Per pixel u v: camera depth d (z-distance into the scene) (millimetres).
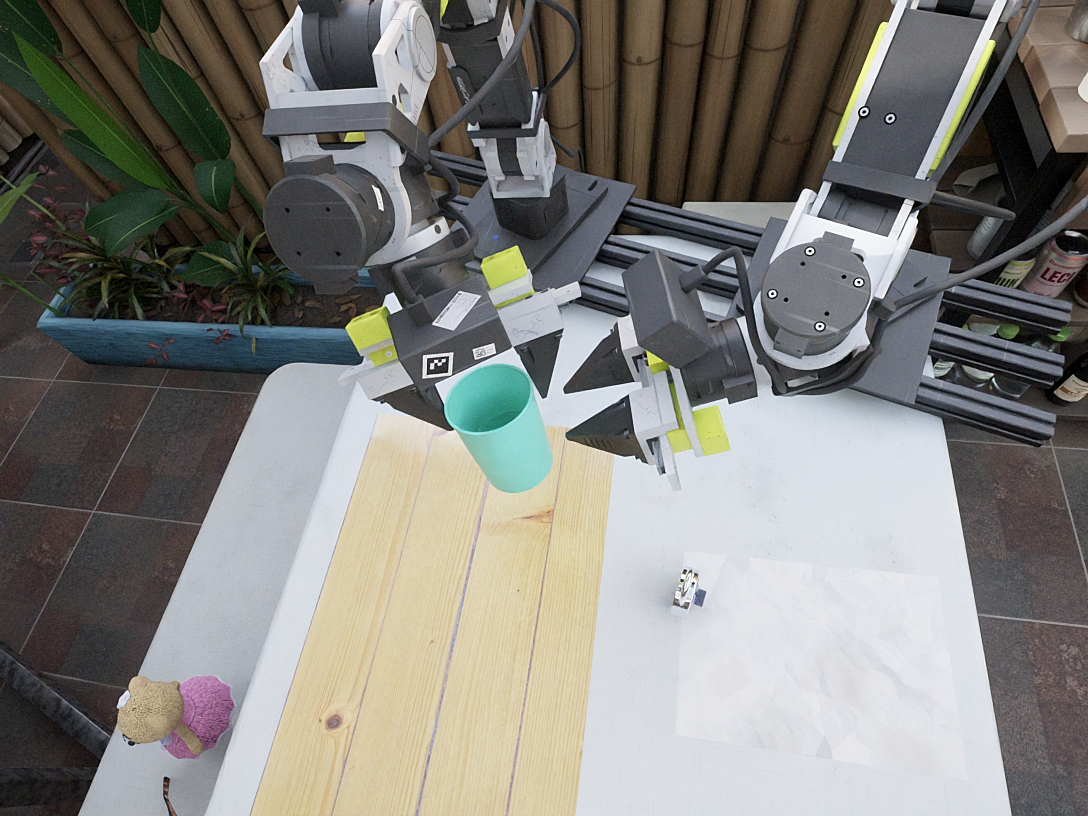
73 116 1217
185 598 1039
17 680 1346
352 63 370
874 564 631
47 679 1366
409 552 707
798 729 568
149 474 1710
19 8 1141
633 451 461
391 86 347
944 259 765
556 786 571
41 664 1475
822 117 1322
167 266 1656
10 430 1865
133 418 1820
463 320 373
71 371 1953
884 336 722
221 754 907
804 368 413
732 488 693
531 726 600
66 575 1587
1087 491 1338
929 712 560
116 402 1861
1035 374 688
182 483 1680
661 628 629
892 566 628
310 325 1677
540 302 448
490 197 939
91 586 1561
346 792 593
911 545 636
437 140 382
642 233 1683
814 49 1181
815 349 395
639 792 561
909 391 683
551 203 838
